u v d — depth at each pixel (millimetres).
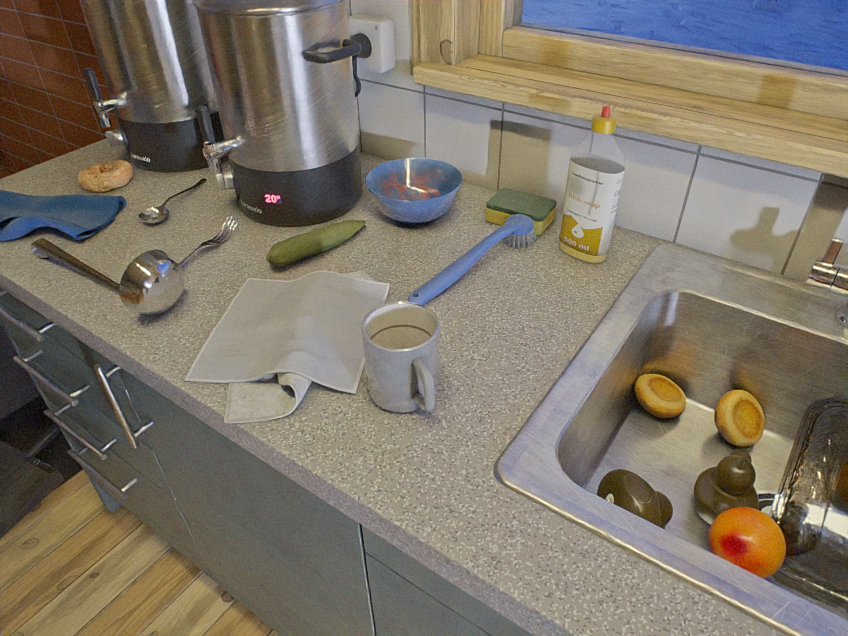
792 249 813
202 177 1108
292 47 797
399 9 969
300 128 864
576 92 864
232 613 1396
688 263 859
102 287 842
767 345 783
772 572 630
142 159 1118
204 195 1052
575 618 477
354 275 836
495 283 833
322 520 751
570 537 532
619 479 703
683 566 505
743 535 631
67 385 1151
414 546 547
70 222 940
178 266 771
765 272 843
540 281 835
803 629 461
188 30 1000
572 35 944
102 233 958
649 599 487
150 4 951
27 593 1436
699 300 809
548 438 617
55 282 853
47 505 1629
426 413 650
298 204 933
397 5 968
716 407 813
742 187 809
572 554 520
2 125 2090
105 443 1216
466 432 628
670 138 800
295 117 852
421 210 908
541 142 948
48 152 1983
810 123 765
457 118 1015
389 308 649
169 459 1005
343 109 896
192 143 1099
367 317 631
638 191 898
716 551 651
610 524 538
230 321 775
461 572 521
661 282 824
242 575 1128
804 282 823
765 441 825
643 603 485
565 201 849
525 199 952
